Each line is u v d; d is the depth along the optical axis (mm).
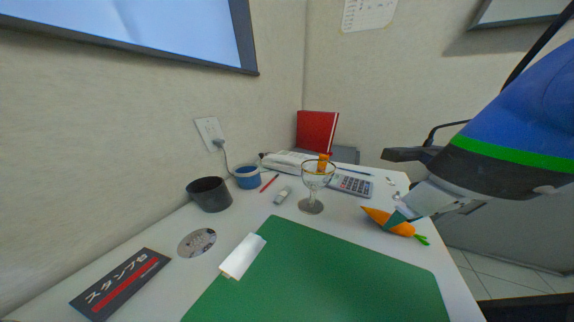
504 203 592
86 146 213
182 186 368
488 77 598
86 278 226
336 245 273
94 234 248
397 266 239
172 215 344
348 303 197
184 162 354
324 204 379
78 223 228
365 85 766
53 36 164
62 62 178
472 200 204
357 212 353
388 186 454
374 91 768
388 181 478
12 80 156
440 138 798
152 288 214
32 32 153
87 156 217
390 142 908
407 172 997
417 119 780
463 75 619
